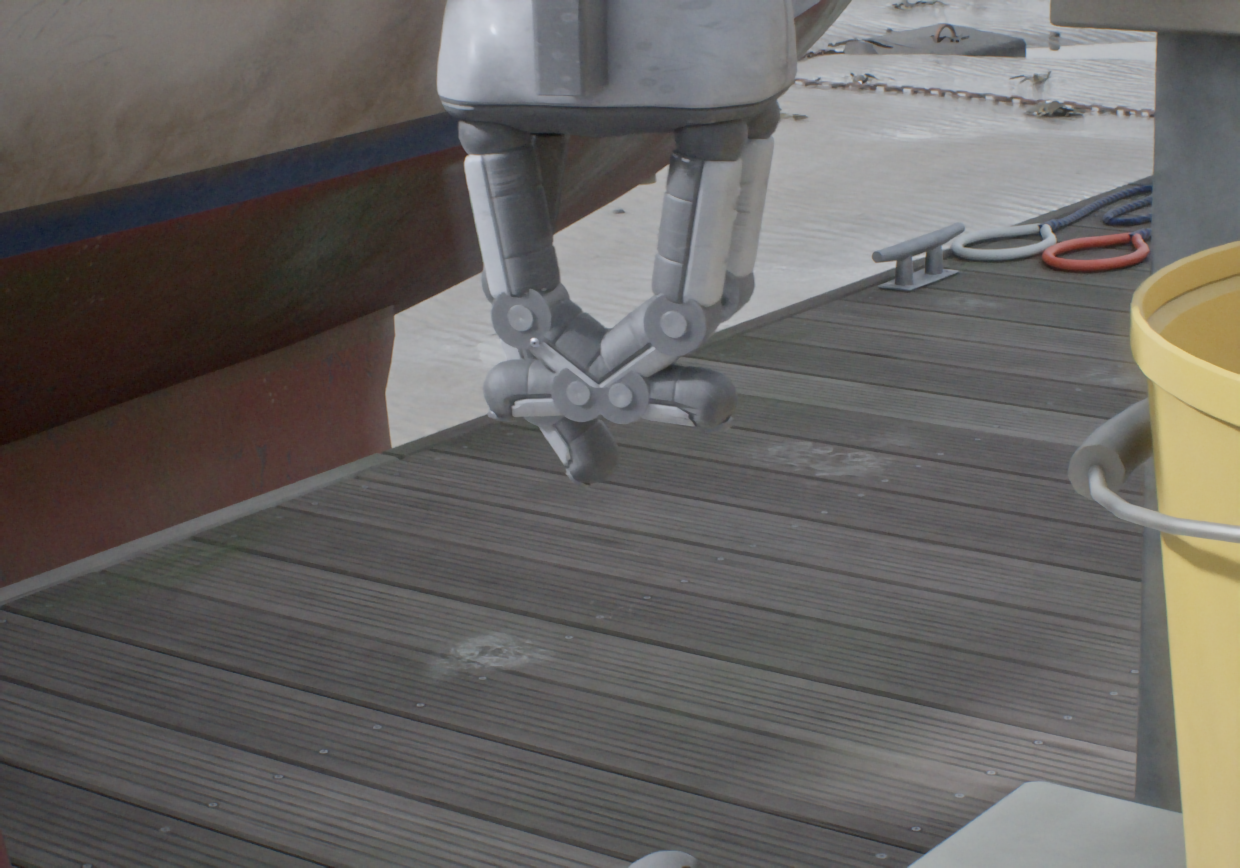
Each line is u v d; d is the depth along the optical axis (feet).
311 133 12.980
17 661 8.877
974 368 12.455
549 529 10.172
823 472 10.824
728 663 8.697
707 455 11.115
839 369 12.496
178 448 14.887
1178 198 3.435
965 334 13.117
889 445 11.188
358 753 8.019
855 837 7.329
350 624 9.166
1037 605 9.165
